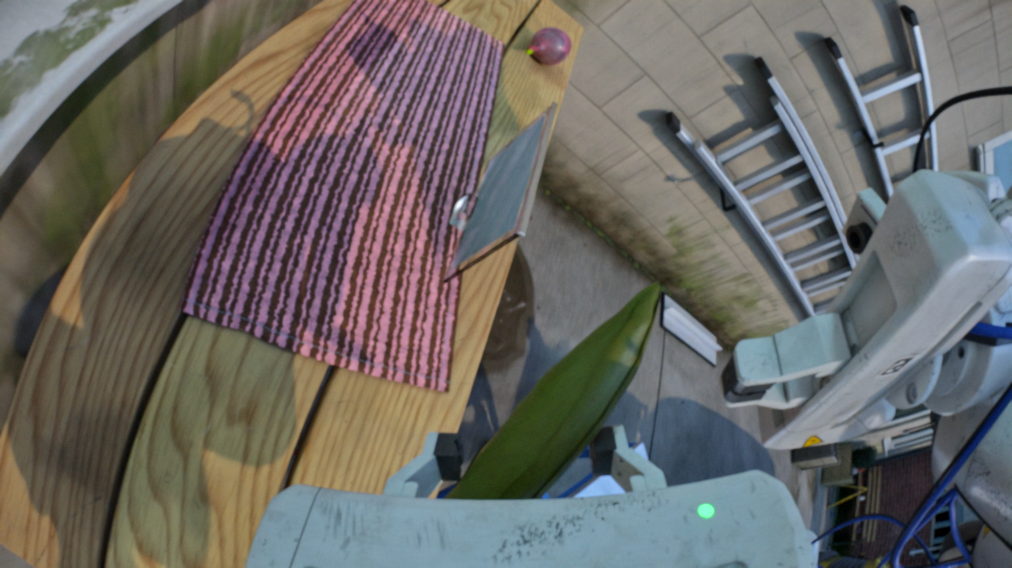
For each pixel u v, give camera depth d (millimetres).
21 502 102
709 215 1561
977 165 652
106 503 164
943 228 57
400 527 121
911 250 71
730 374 148
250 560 101
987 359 74
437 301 396
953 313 68
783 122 982
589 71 1209
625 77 1186
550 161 1593
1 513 84
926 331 78
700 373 2043
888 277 85
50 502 124
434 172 441
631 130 1356
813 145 1046
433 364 374
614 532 112
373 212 384
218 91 316
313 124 370
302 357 310
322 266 339
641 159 1449
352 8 444
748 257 1676
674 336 1963
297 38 387
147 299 240
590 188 1652
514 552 110
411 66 471
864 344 108
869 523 3270
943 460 119
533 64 642
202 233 283
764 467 2332
